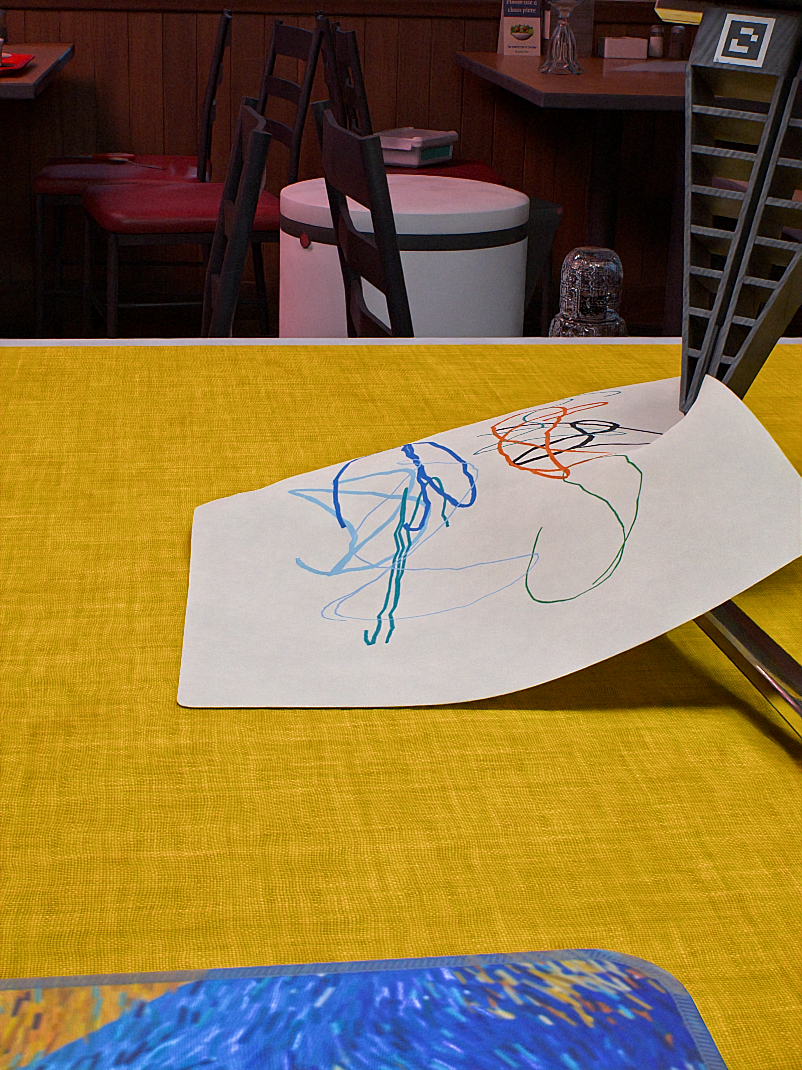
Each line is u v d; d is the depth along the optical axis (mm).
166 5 4461
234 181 2054
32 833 445
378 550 621
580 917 415
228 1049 357
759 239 584
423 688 535
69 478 731
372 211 1700
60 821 452
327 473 677
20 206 4595
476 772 486
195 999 373
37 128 4533
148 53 4503
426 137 4183
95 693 528
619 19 4611
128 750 492
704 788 481
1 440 781
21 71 3536
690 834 456
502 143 4693
